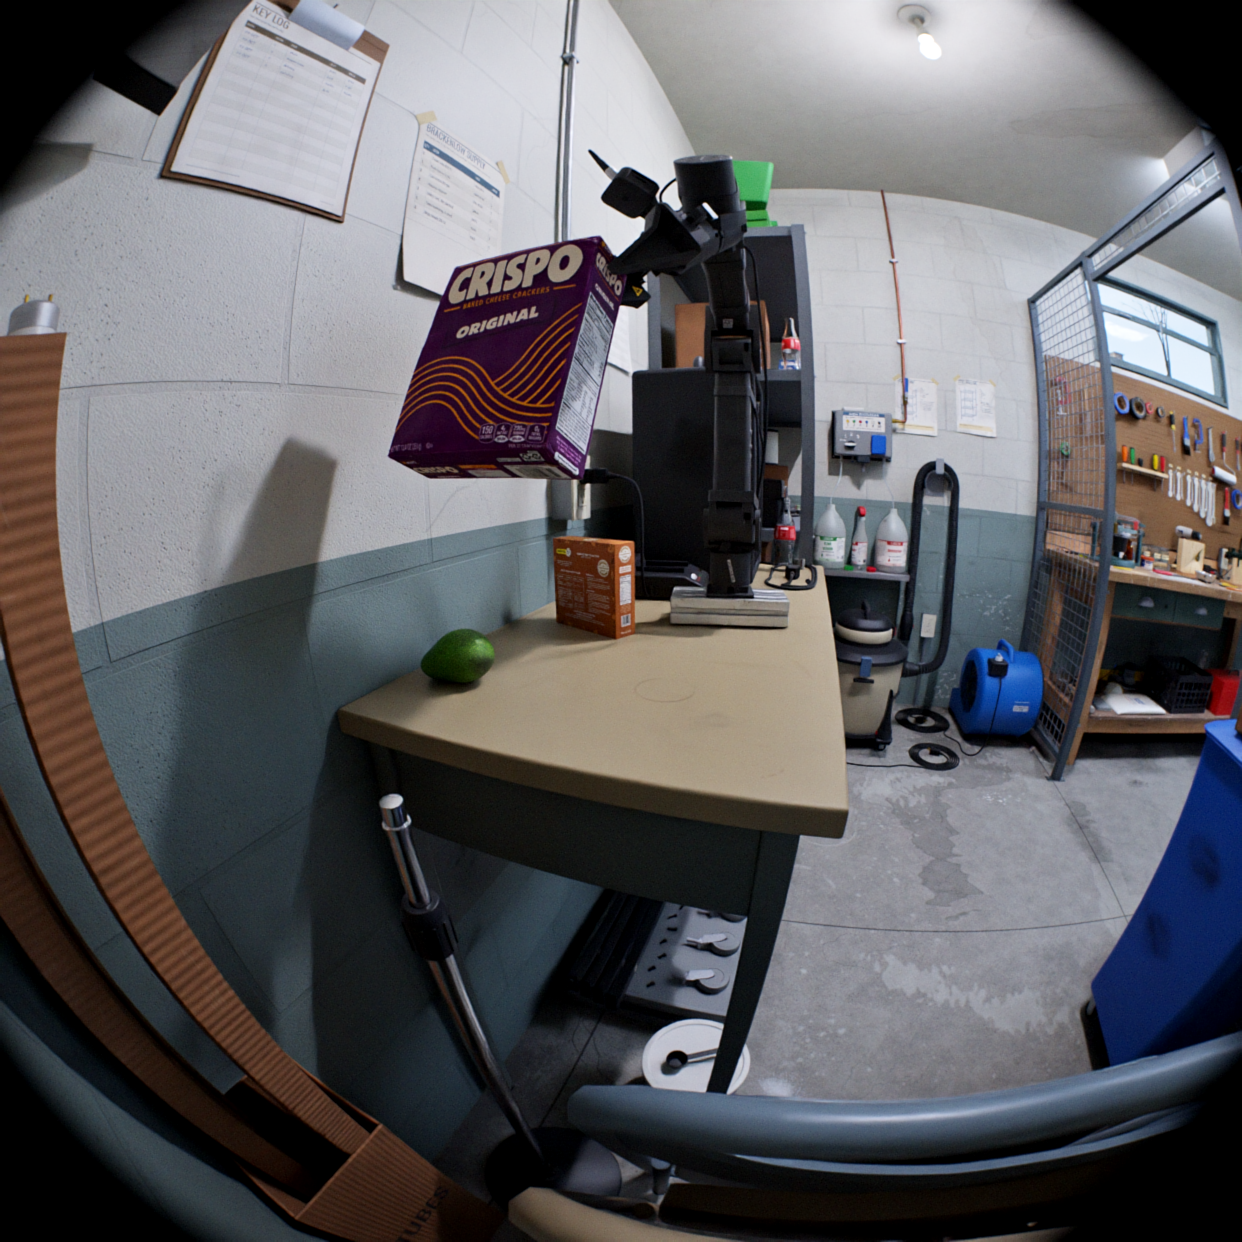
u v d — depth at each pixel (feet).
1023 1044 2.001
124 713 0.833
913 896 3.962
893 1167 0.275
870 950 3.443
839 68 3.086
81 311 0.522
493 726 1.478
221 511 1.098
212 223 0.782
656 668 1.938
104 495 0.743
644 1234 0.188
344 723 1.551
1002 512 6.809
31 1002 0.265
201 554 1.053
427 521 1.950
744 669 1.908
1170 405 4.783
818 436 7.616
